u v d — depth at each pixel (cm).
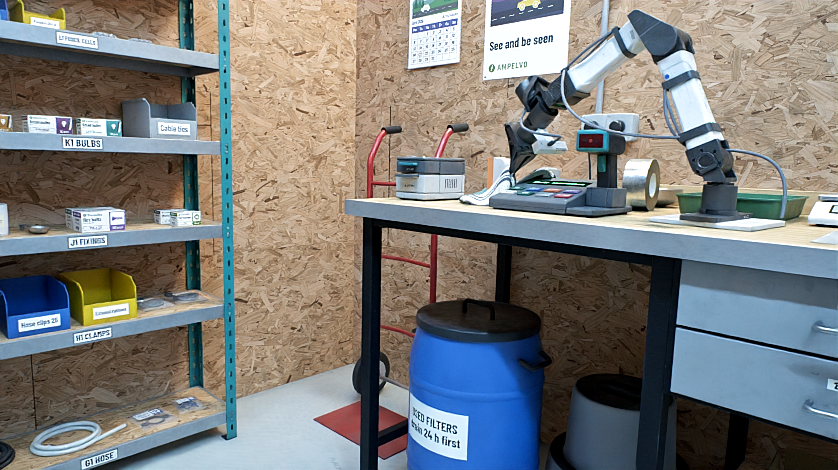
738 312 91.7
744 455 156.5
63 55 176.4
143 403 204.7
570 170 190.0
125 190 195.7
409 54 235.7
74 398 191.3
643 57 170.3
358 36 259.2
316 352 263.9
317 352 264.4
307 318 258.0
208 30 210.4
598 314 187.0
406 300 250.7
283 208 242.4
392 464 188.4
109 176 191.5
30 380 181.4
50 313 159.7
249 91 225.0
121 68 189.0
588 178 185.7
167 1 198.8
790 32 144.1
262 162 232.7
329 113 254.2
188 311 186.1
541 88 136.3
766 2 147.2
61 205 182.2
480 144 215.5
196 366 221.0
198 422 193.0
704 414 166.0
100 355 195.8
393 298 256.5
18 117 171.4
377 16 249.4
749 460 158.6
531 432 149.9
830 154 140.3
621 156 177.4
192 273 215.6
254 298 237.0
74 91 181.3
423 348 150.6
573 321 193.7
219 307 193.9
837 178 139.7
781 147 147.4
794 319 86.4
